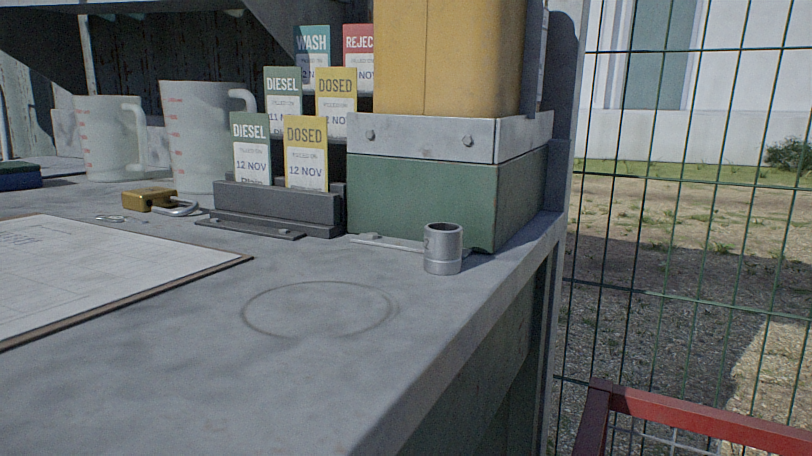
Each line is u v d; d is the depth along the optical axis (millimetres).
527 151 587
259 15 651
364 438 245
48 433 243
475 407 501
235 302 387
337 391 277
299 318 362
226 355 312
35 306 364
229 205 606
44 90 1180
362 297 400
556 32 698
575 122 747
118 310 371
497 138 481
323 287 419
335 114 609
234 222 593
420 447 378
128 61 1037
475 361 481
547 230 608
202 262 457
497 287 433
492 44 486
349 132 541
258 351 317
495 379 560
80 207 665
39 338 329
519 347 654
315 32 666
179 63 997
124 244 503
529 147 590
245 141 597
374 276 445
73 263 449
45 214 615
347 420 254
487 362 521
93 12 1012
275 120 647
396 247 518
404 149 519
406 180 525
